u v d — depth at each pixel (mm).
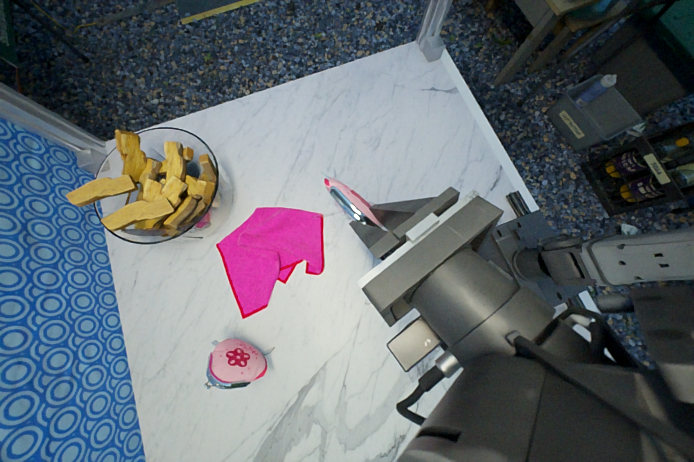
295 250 465
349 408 432
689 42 1096
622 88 1356
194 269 485
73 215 450
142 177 446
